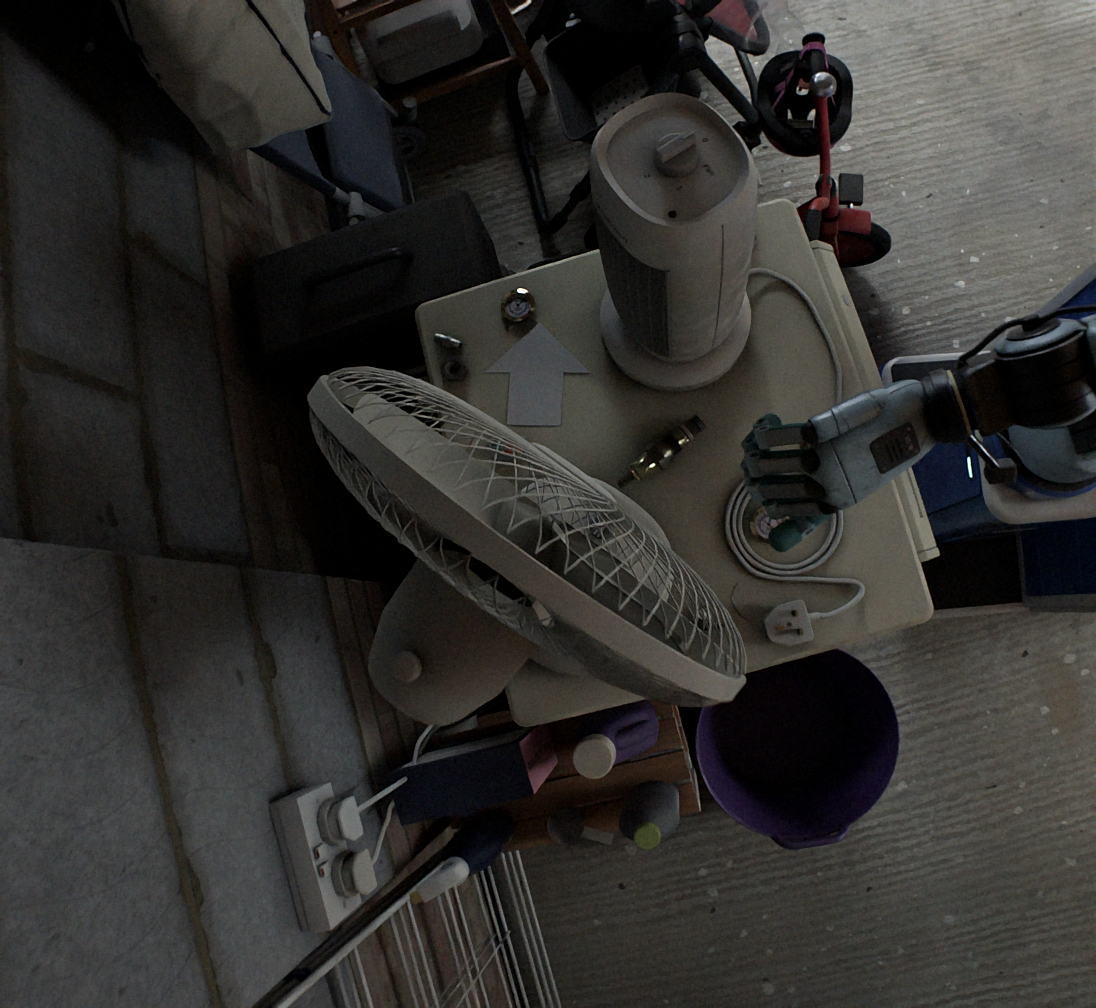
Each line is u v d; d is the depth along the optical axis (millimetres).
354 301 1225
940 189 1808
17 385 731
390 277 1221
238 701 799
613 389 992
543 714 947
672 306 732
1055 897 1533
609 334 963
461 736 1265
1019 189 1775
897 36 1885
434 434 638
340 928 1033
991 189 1787
